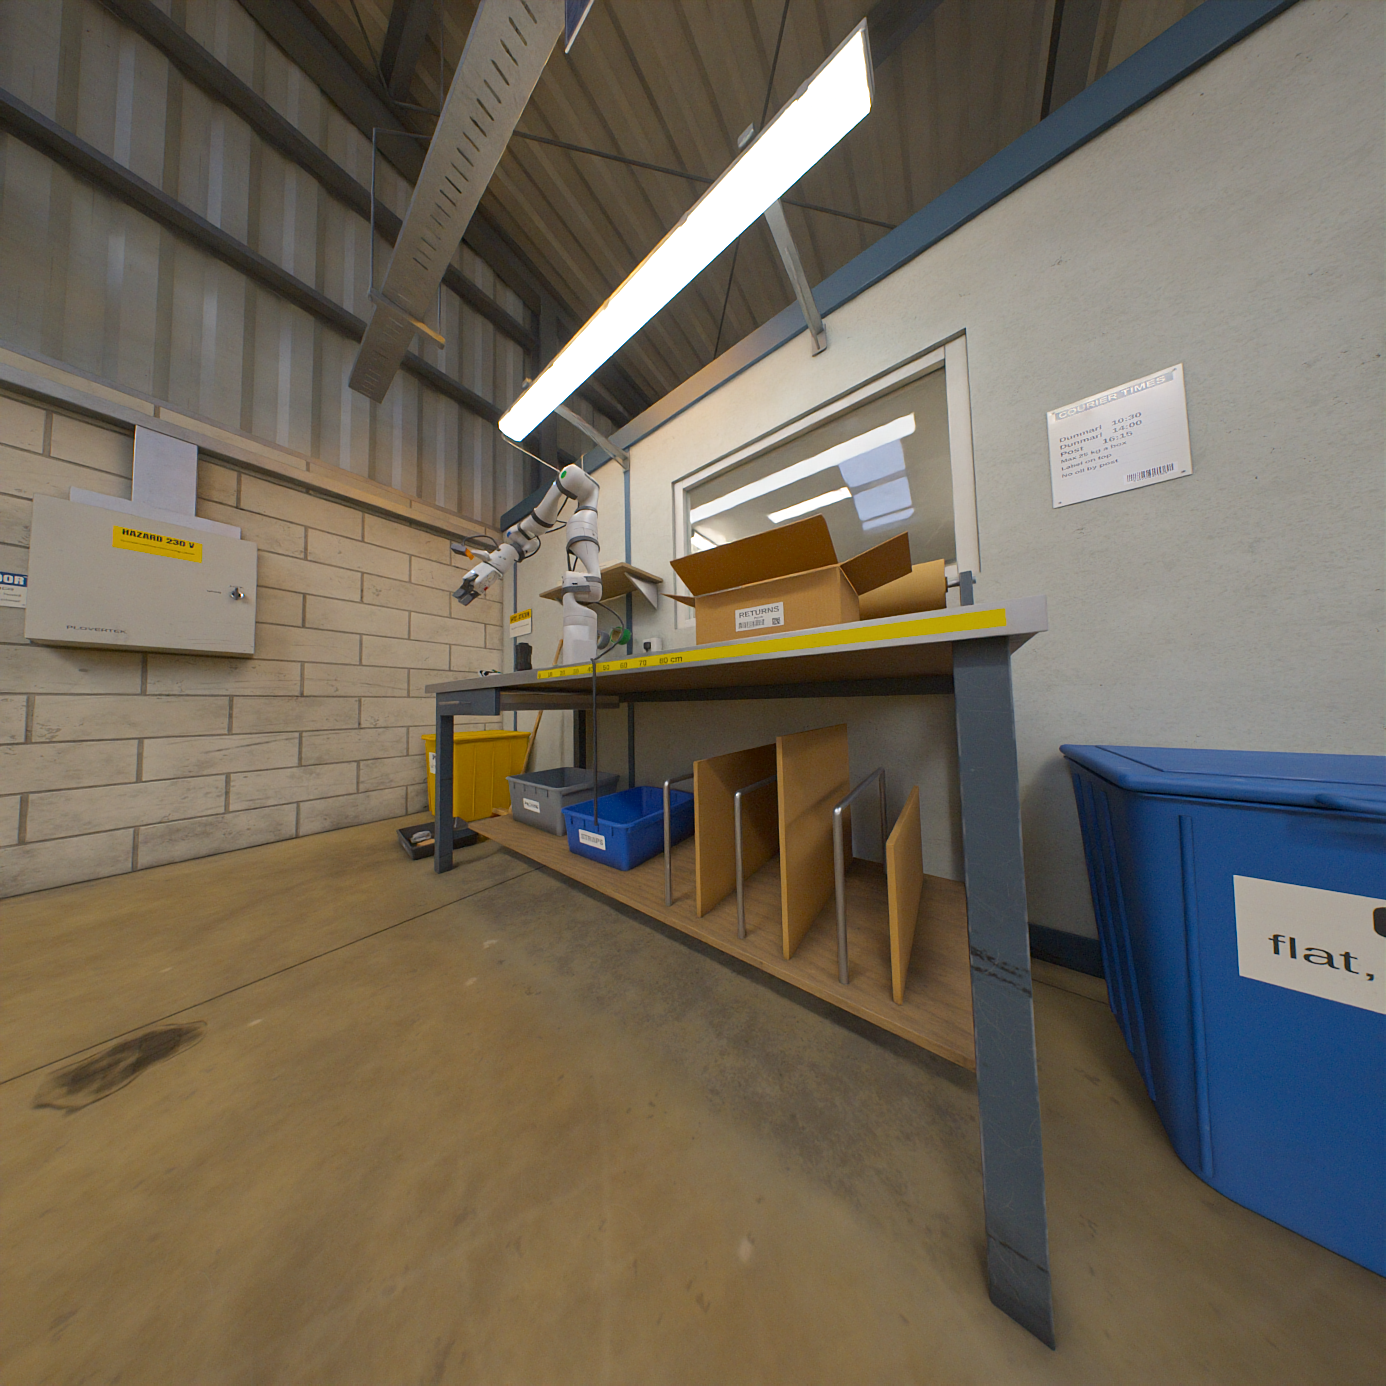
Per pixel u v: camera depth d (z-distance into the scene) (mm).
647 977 835
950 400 1028
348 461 2155
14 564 1281
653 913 822
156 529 1420
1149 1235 421
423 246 1369
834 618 606
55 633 1250
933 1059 633
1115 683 811
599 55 2188
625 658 702
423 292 1520
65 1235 435
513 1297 384
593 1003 764
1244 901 432
